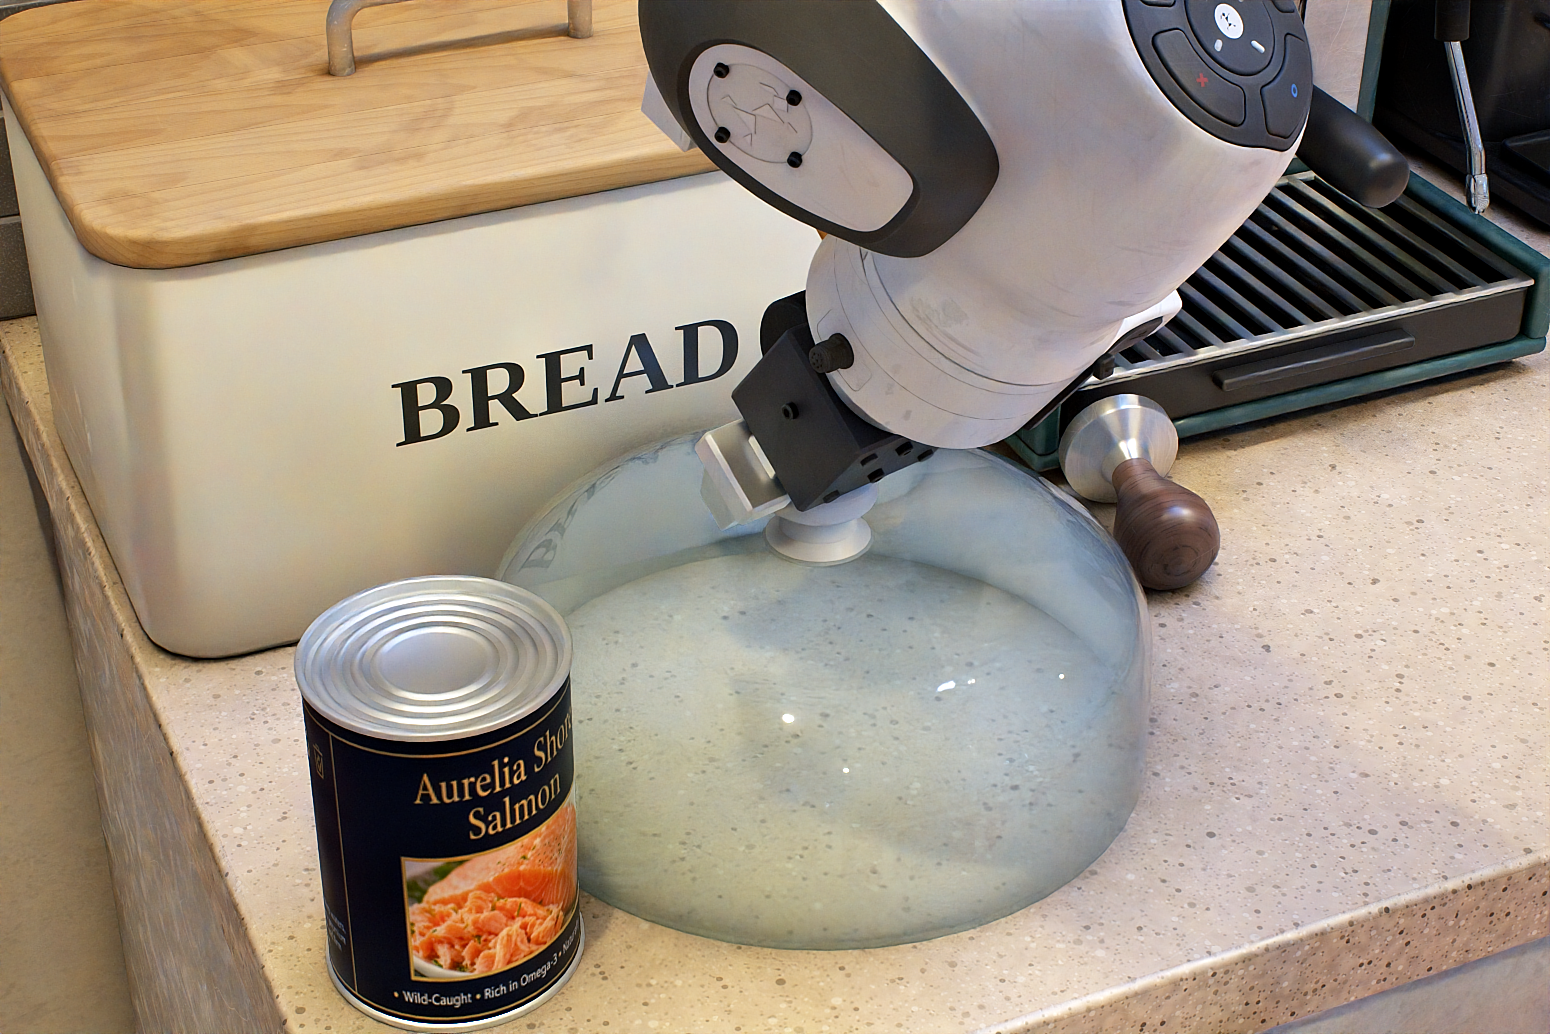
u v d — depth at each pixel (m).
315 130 0.967
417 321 0.951
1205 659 1.000
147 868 1.229
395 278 0.939
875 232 0.722
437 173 0.936
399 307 0.945
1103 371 0.785
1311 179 1.257
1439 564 1.058
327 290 0.929
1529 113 1.362
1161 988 0.849
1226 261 1.177
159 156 0.946
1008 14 0.679
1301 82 0.697
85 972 1.445
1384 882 0.889
